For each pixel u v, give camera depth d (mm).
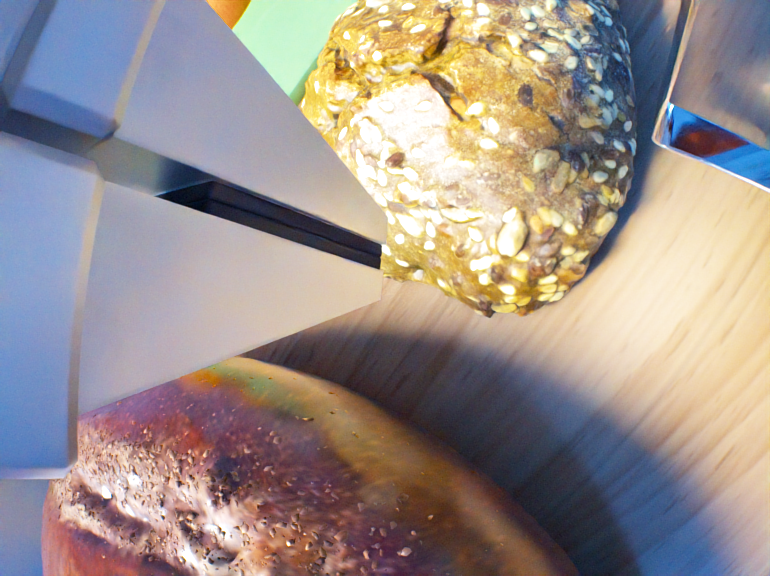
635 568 93
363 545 70
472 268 110
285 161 53
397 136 111
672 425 97
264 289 51
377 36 107
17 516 179
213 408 99
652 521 94
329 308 61
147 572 73
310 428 92
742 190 94
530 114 96
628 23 115
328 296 60
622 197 102
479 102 100
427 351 137
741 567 76
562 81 93
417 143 109
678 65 52
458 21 101
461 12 101
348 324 154
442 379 133
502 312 116
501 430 121
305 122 56
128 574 74
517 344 123
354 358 151
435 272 126
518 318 124
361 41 110
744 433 86
